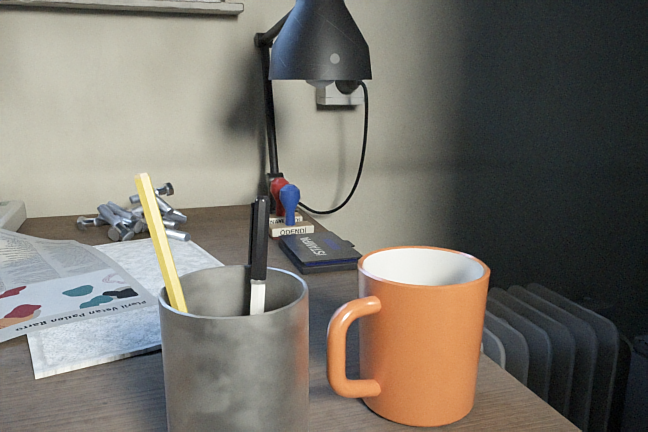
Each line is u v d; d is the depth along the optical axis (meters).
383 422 0.343
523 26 1.018
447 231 1.082
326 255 0.617
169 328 0.264
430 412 0.331
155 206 0.265
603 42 1.075
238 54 0.888
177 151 0.898
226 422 0.263
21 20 0.794
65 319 0.476
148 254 0.654
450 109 1.018
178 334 0.259
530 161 1.096
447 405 0.332
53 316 0.482
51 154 0.847
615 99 1.116
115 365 0.412
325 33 0.569
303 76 0.572
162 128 0.882
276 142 0.879
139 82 0.856
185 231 0.772
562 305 0.963
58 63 0.819
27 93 0.818
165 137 0.887
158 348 0.433
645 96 1.135
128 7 0.790
